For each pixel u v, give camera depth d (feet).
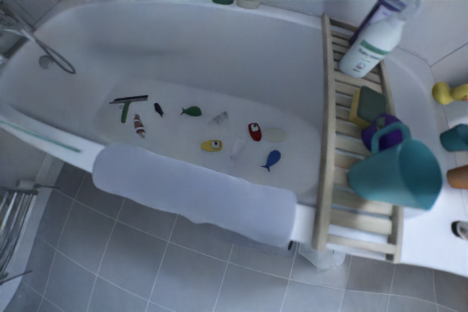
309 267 2.261
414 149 0.633
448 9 0.933
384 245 0.728
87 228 2.458
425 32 1.100
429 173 0.590
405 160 0.702
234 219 0.789
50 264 2.229
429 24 1.039
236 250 2.368
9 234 1.742
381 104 0.919
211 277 2.248
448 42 1.089
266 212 0.794
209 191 0.834
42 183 2.440
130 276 2.238
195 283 2.221
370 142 0.891
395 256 0.705
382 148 0.830
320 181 0.893
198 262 2.317
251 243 2.296
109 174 0.859
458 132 0.937
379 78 1.133
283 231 0.766
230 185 0.873
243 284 2.211
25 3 1.456
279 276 2.235
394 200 0.615
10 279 1.829
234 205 0.798
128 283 2.203
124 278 2.226
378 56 0.898
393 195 0.602
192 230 2.466
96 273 2.232
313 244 0.783
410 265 2.147
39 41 1.496
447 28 1.018
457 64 1.215
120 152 0.911
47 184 2.545
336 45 1.243
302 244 2.373
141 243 2.401
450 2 0.905
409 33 1.174
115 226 2.478
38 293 2.046
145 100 2.733
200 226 2.484
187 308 2.102
